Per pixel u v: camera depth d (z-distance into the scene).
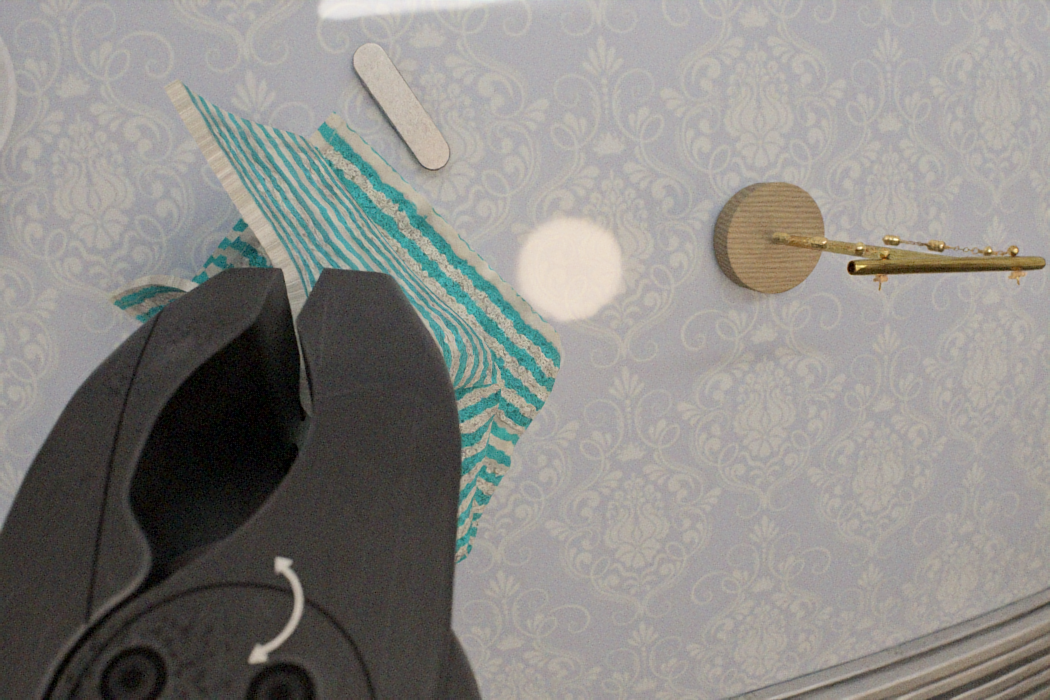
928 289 0.348
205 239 0.275
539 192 0.296
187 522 0.104
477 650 0.351
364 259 0.209
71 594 0.070
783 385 0.345
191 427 0.104
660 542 0.355
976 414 0.376
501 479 0.315
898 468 0.374
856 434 0.362
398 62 0.272
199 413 0.106
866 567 0.389
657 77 0.293
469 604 0.343
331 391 0.101
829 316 0.340
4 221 0.256
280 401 0.137
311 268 0.164
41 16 0.239
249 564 0.077
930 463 0.378
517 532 0.337
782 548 0.372
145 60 0.252
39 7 0.238
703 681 0.387
